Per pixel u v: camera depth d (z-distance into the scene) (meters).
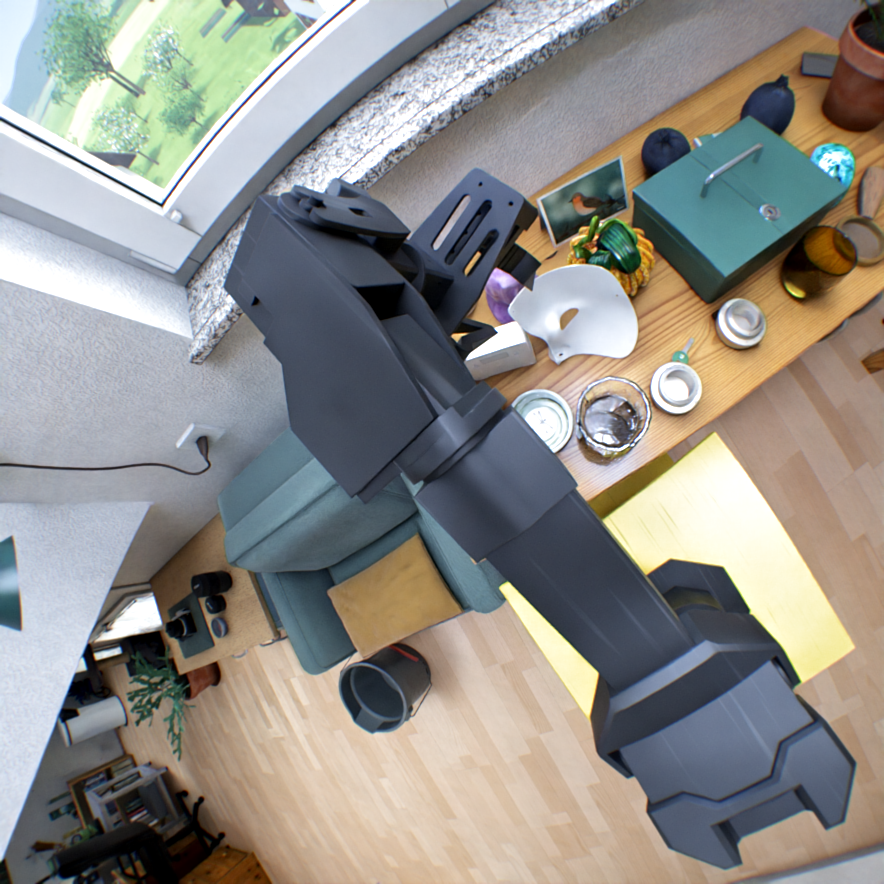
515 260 0.208
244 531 0.747
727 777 0.102
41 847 1.585
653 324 0.452
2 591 0.264
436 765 1.252
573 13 0.264
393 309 0.140
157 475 0.746
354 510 0.715
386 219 0.152
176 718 2.214
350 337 0.111
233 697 1.858
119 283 0.406
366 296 0.117
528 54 0.289
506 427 0.115
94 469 0.577
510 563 0.126
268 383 0.691
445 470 0.116
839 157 0.269
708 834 0.094
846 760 0.076
